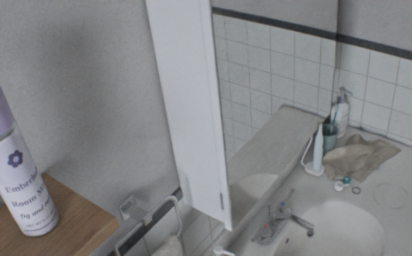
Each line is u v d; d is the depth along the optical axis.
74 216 0.593
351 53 1.526
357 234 1.413
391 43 1.413
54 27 0.613
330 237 1.448
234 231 1.300
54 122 0.669
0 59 0.559
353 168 1.479
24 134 0.630
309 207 1.399
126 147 0.825
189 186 0.979
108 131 0.773
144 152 0.874
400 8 1.324
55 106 0.661
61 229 0.576
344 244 1.420
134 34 0.747
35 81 0.617
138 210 0.844
